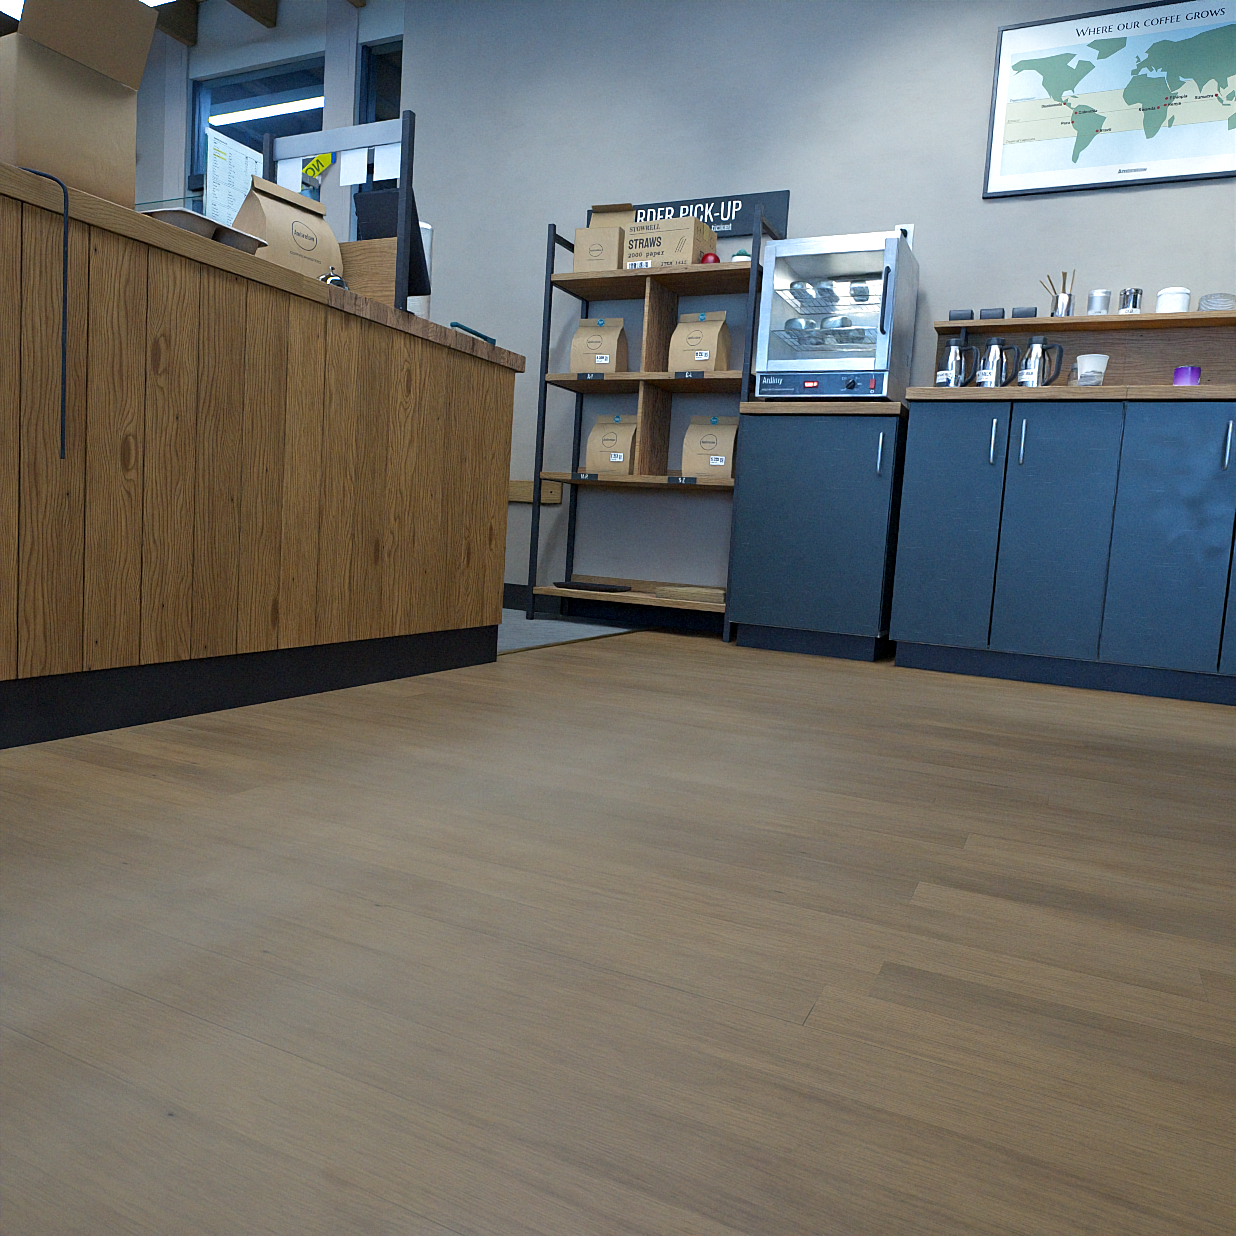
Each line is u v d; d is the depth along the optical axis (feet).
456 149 14.496
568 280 12.537
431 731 5.805
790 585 10.944
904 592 10.232
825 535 10.739
